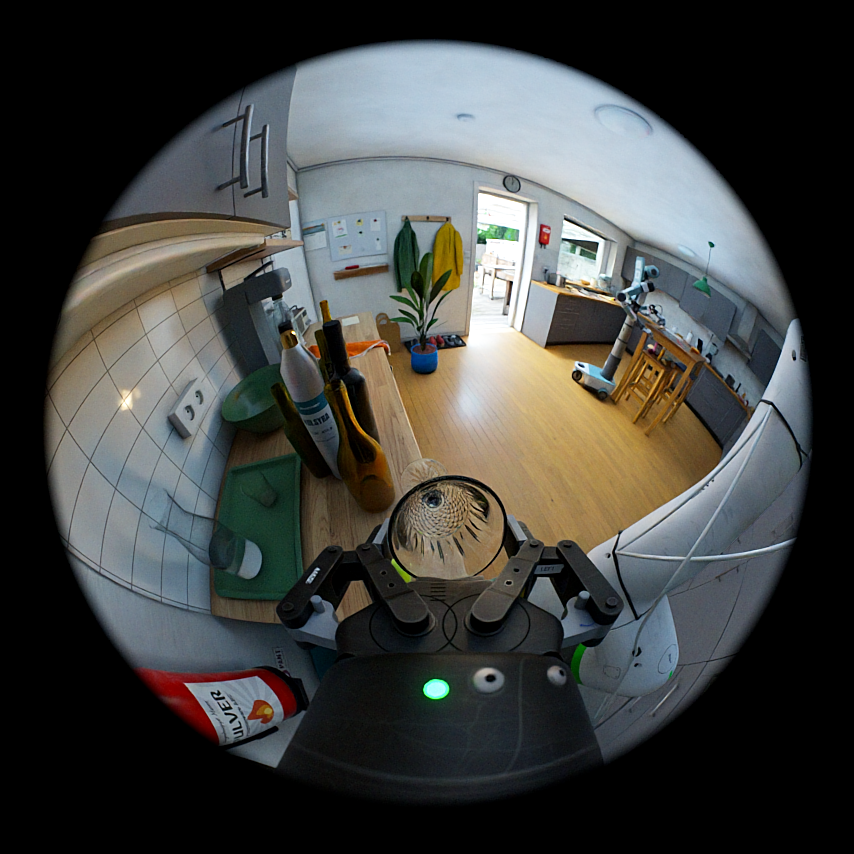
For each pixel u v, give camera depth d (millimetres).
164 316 231
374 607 67
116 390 111
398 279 2232
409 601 63
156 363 229
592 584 60
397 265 2102
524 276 2712
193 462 348
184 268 218
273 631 371
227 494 416
